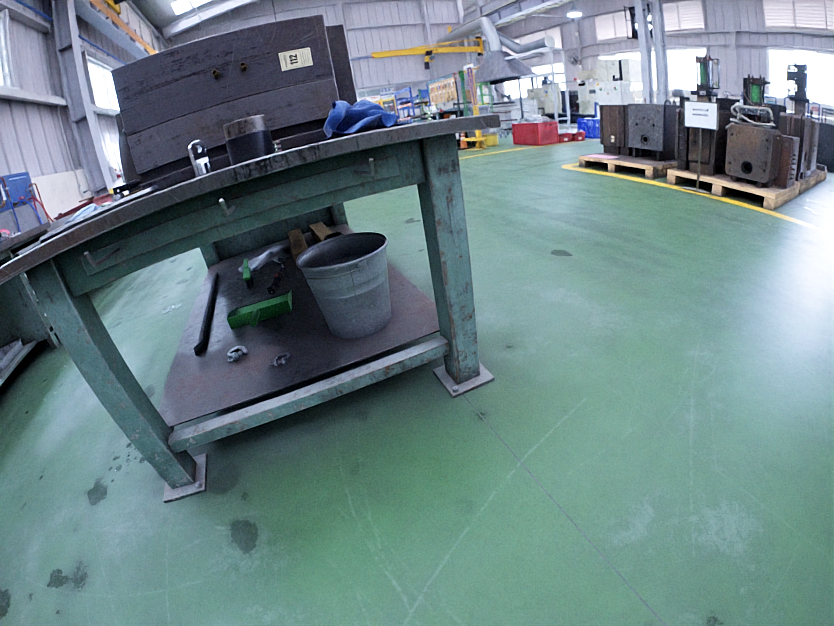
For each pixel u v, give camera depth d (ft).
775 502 1.552
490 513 2.189
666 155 10.531
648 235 5.914
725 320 3.401
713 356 2.973
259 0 30.668
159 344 5.127
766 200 6.508
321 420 3.239
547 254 5.764
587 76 40.990
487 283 5.170
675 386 2.790
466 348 3.191
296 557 2.037
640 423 2.557
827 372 2.246
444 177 2.451
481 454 2.651
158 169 2.239
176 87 1.994
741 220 6.056
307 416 3.309
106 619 1.409
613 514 1.961
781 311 3.253
